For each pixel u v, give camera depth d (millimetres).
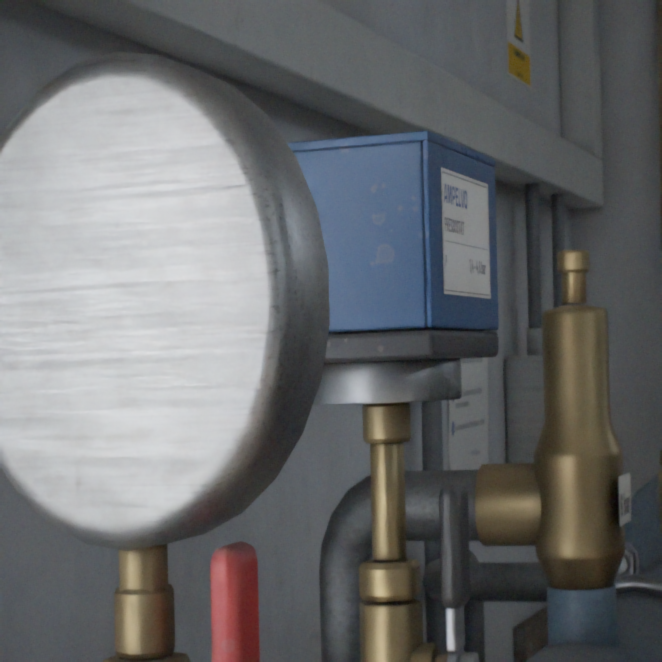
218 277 438
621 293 2924
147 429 445
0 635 1124
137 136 446
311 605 1682
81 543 1234
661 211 2859
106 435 449
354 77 1662
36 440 455
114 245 448
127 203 447
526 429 2447
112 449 448
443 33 2200
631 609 1143
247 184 436
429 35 2138
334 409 1762
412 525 1048
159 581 458
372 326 620
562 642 1013
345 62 1637
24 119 457
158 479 444
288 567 1625
